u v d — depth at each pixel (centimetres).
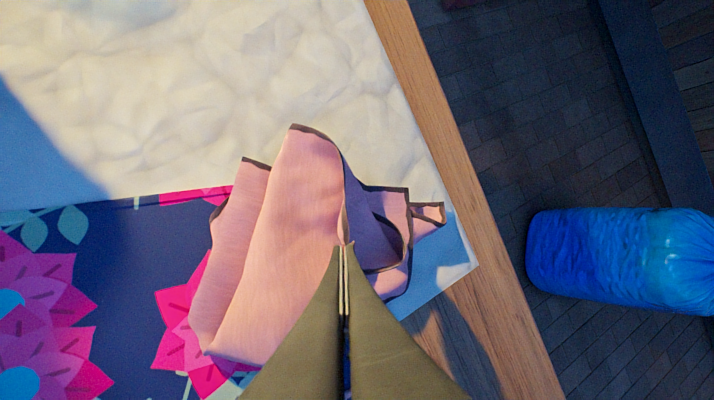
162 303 20.0
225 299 20.5
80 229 18.9
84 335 18.5
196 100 21.8
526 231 151.2
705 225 107.1
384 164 26.3
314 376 10.7
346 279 15.5
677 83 161.1
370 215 22.1
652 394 171.9
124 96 20.4
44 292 18.1
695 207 173.6
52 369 17.9
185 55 21.8
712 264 103.2
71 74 19.5
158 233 20.2
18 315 17.6
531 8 164.9
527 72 160.5
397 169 26.7
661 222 109.5
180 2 22.0
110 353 18.9
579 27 176.6
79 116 19.5
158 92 21.0
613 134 179.0
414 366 10.7
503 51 156.1
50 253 18.3
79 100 19.5
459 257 28.0
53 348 18.0
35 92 18.8
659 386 174.4
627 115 184.7
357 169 25.4
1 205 17.9
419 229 25.5
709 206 168.7
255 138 22.9
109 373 18.8
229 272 20.7
